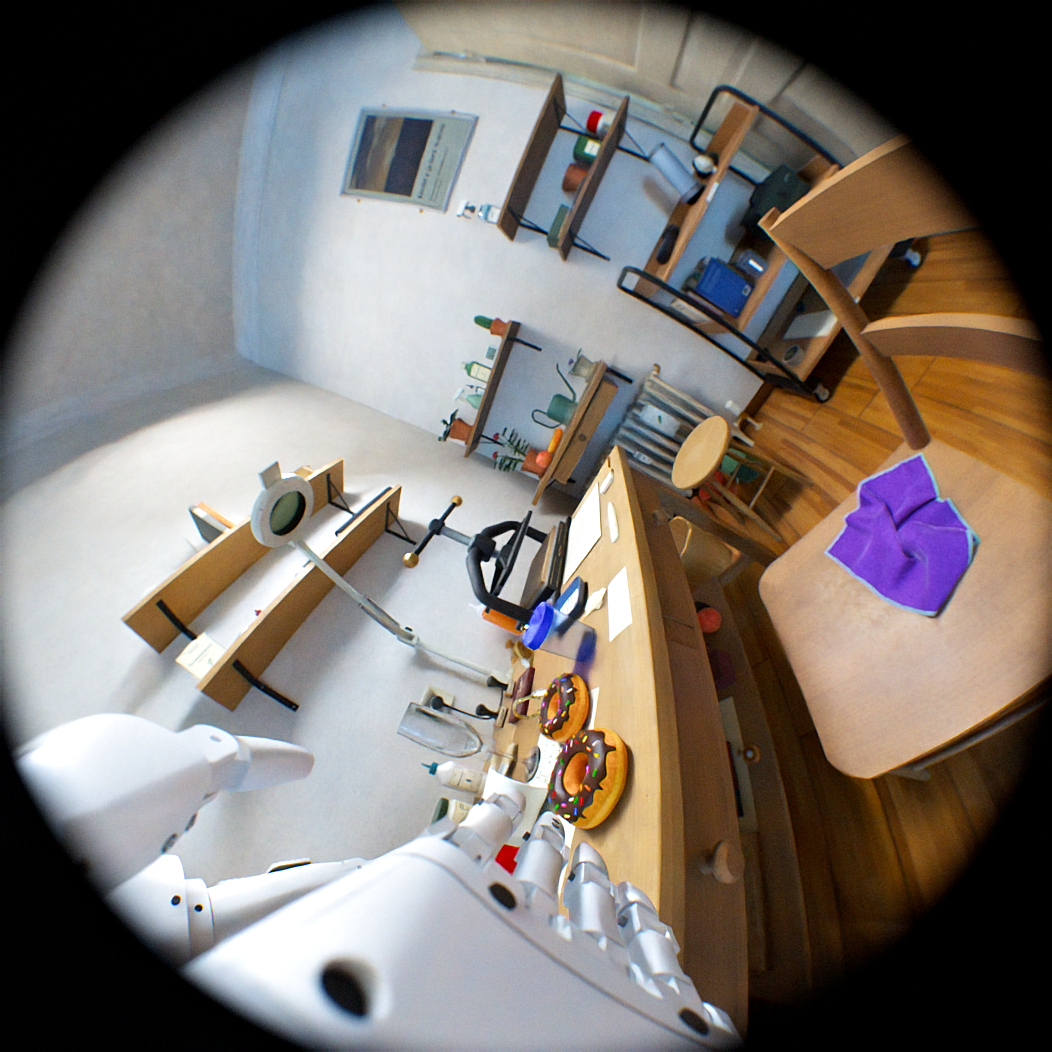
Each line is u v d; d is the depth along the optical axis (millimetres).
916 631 204
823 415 845
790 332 899
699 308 784
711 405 1335
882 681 222
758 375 1133
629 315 1182
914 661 194
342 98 614
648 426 1432
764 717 541
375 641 769
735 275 736
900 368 532
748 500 1160
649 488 737
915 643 200
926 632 192
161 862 54
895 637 227
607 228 962
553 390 1490
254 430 1166
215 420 1096
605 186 845
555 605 631
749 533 1087
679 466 1056
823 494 776
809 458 876
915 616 211
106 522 547
